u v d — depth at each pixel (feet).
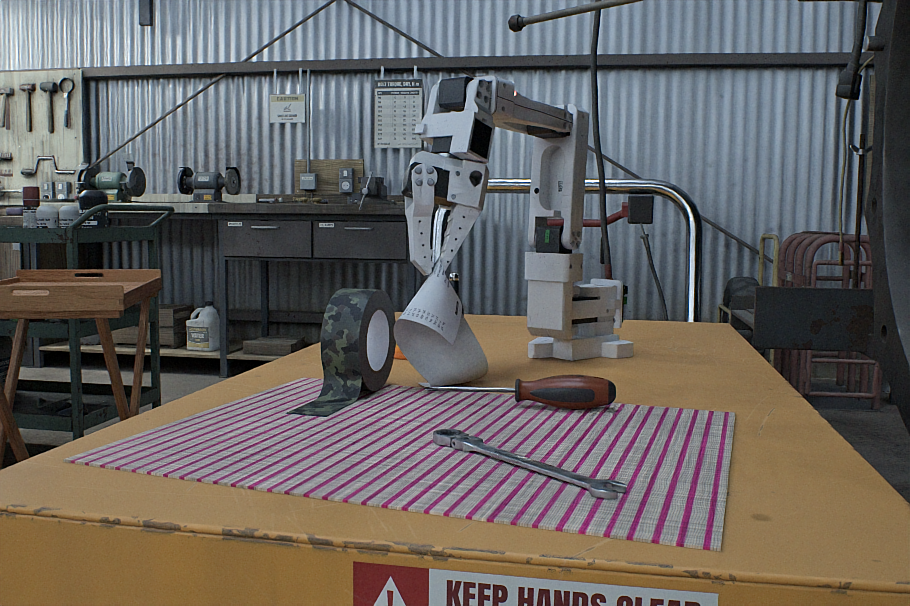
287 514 1.369
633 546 1.251
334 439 1.818
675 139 16.779
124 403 7.604
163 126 18.604
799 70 16.275
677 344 3.318
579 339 2.914
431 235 17.288
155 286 8.361
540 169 2.860
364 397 2.248
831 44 16.158
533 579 1.215
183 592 1.331
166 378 15.983
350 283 18.228
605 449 1.764
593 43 4.342
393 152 17.766
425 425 1.953
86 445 1.754
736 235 16.757
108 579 1.356
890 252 2.588
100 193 10.720
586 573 1.200
